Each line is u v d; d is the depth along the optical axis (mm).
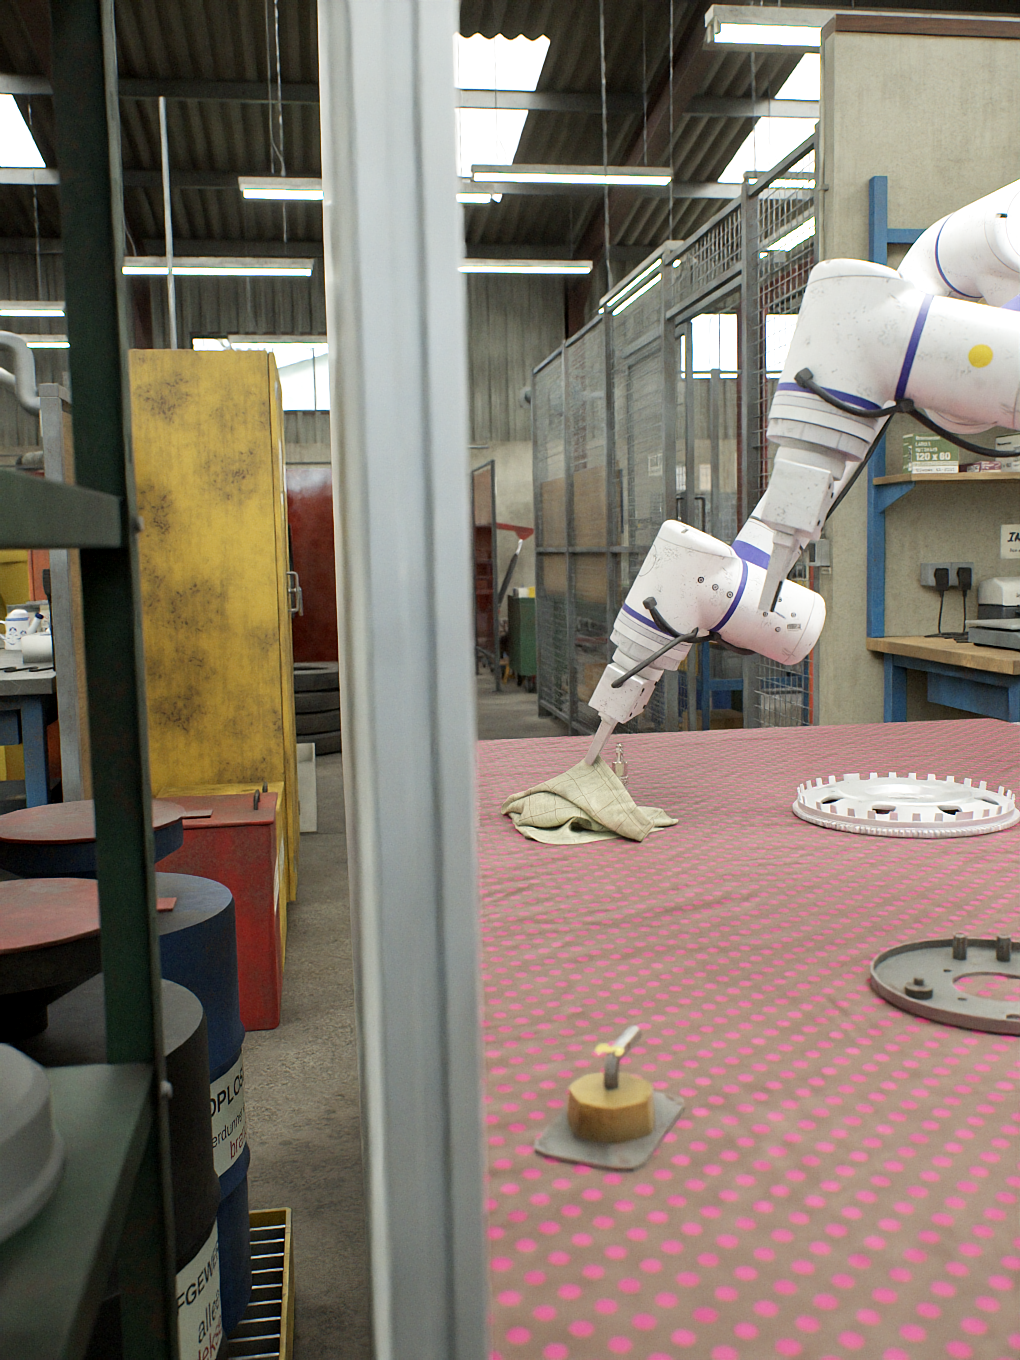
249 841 3104
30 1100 647
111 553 788
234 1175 1708
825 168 3633
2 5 9425
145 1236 832
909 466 3475
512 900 1317
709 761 2129
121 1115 739
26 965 1148
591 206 13524
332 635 14491
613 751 2254
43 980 1157
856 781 1753
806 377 1151
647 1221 687
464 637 484
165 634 3882
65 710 2960
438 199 467
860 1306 606
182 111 11128
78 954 1180
